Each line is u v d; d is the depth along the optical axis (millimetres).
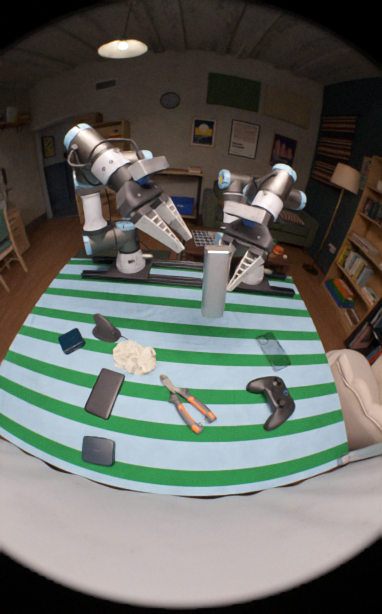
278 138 2041
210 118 1967
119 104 1786
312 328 651
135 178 240
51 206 3431
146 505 190
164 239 315
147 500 219
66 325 598
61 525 63
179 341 592
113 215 2986
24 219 2509
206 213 2376
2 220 1337
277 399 417
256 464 327
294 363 541
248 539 78
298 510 120
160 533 96
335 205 1890
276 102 1547
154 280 774
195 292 759
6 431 295
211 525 128
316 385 477
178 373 513
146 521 125
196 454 354
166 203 352
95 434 365
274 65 1010
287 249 2695
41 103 1432
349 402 498
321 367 524
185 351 567
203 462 339
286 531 71
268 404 447
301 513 106
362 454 227
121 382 470
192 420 396
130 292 737
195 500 253
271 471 307
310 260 2536
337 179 1357
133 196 264
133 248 714
